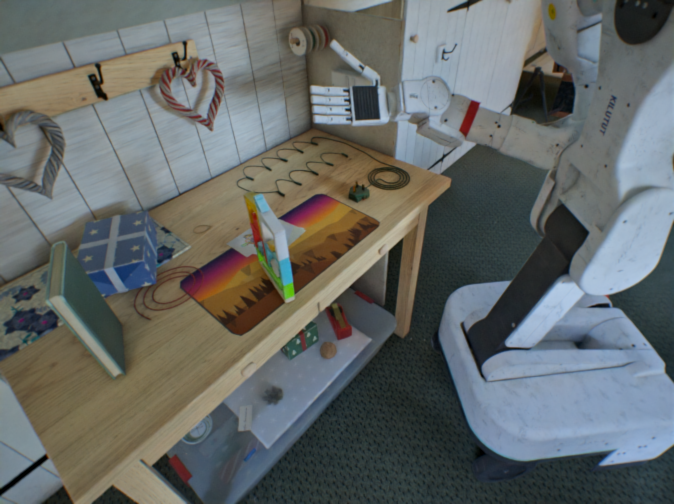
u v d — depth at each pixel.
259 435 1.155
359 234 0.915
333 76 1.132
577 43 0.718
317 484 1.191
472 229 2.085
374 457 1.244
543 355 1.014
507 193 2.329
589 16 0.689
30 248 0.841
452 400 1.379
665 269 1.829
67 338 0.714
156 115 0.927
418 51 1.665
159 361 0.673
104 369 0.664
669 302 1.682
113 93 0.820
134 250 0.780
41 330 0.724
